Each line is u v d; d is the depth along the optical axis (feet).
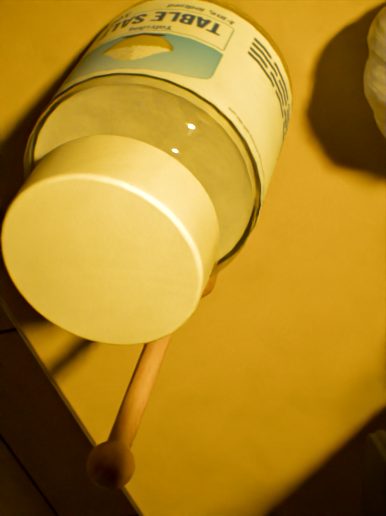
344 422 1.256
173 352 1.255
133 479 1.414
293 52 0.987
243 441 1.317
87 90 0.846
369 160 1.036
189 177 0.793
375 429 1.251
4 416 5.246
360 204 1.069
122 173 0.757
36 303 0.837
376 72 0.868
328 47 0.975
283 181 1.075
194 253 0.769
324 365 1.209
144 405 0.921
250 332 1.207
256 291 1.169
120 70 0.838
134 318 0.821
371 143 1.024
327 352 1.197
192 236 0.766
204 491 1.394
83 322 0.837
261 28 0.980
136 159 0.775
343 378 1.214
